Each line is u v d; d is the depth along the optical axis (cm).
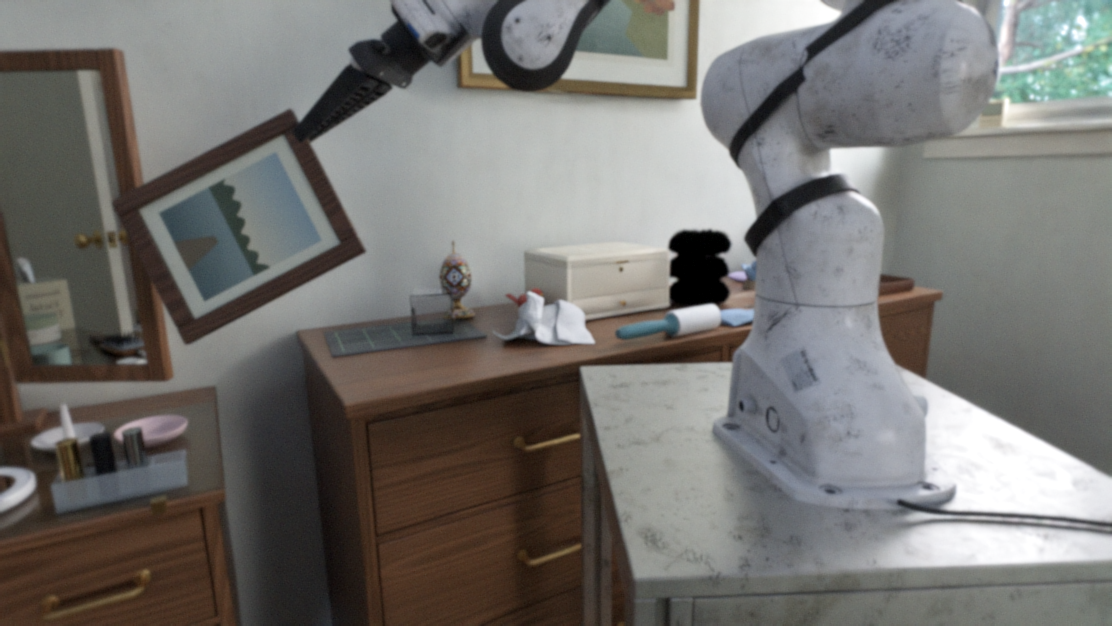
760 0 164.8
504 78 66.4
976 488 50.9
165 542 75.6
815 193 54.5
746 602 41.3
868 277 54.9
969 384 197.6
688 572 40.9
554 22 63.2
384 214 125.8
